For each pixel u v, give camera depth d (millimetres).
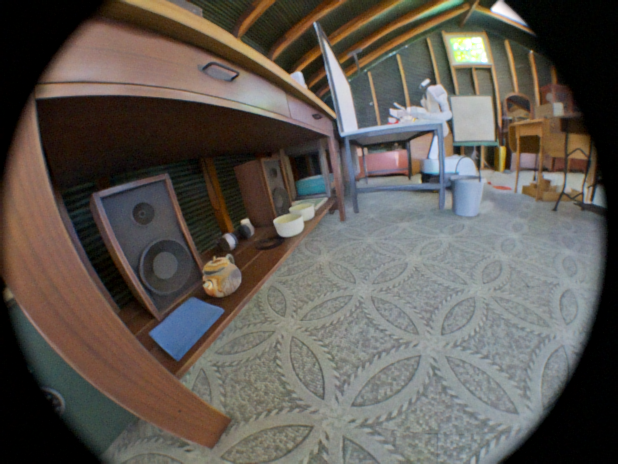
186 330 338
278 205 1027
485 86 2004
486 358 265
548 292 297
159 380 182
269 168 947
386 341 427
